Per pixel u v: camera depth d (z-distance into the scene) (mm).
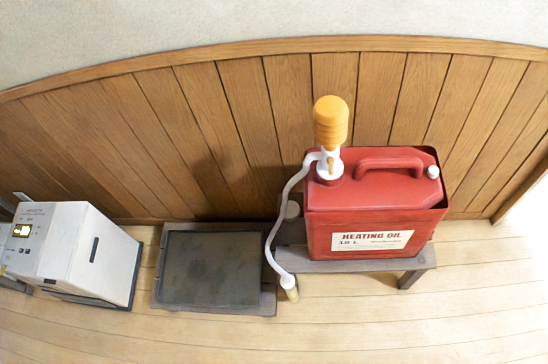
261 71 732
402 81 737
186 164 1080
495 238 1332
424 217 725
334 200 732
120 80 746
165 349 1251
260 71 732
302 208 1120
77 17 579
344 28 627
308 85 766
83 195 1303
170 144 982
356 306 1272
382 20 602
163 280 1272
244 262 1280
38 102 794
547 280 1195
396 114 837
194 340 1263
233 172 1114
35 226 1078
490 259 1289
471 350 1116
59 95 777
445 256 1326
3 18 539
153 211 1412
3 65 663
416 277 1106
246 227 1359
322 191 746
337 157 679
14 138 939
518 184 1102
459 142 921
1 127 881
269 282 1244
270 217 1419
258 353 1218
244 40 662
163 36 647
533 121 804
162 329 1295
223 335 1265
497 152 949
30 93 752
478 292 1228
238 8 593
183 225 1393
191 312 1324
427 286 1274
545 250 1263
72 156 1041
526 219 1352
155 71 727
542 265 1232
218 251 1314
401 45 640
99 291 1140
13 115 834
